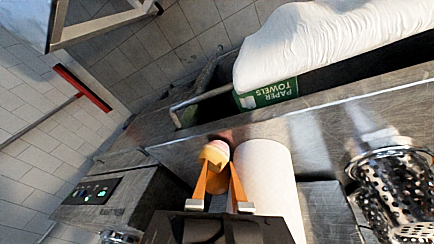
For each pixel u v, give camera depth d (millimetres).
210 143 306
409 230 212
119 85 1406
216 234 125
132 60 1207
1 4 350
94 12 1007
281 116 257
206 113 813
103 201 464
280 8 405
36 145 997
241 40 981
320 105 232
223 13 897
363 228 541
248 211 165
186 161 413
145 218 402
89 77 1356
